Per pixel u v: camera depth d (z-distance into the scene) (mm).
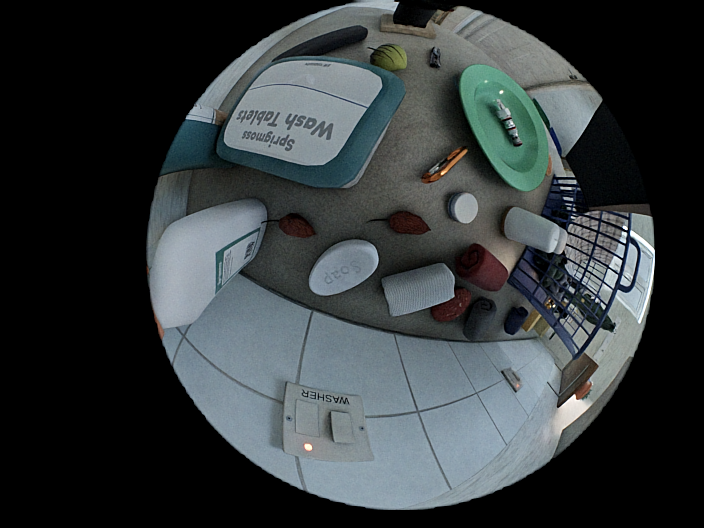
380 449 62
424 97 125
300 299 195
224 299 98
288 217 135
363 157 80
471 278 192
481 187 193
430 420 118
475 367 266
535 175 173
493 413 139
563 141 746
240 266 109
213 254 54
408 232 173
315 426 58
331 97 54
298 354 128
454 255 227
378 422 98
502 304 333
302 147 65
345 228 174
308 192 146
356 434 70
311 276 155
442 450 69
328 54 57
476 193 195
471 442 79
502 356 361
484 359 310
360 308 225
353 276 172
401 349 235
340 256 159
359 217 173
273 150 58
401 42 64
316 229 165
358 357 178
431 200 185
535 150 163
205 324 51
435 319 259
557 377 330
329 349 163
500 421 117
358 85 54
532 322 439
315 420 65
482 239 229
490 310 245
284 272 173
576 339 588
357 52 68
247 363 71
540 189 223
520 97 108
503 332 428
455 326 308
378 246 193
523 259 271
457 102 132
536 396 185
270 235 150
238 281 137
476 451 60
